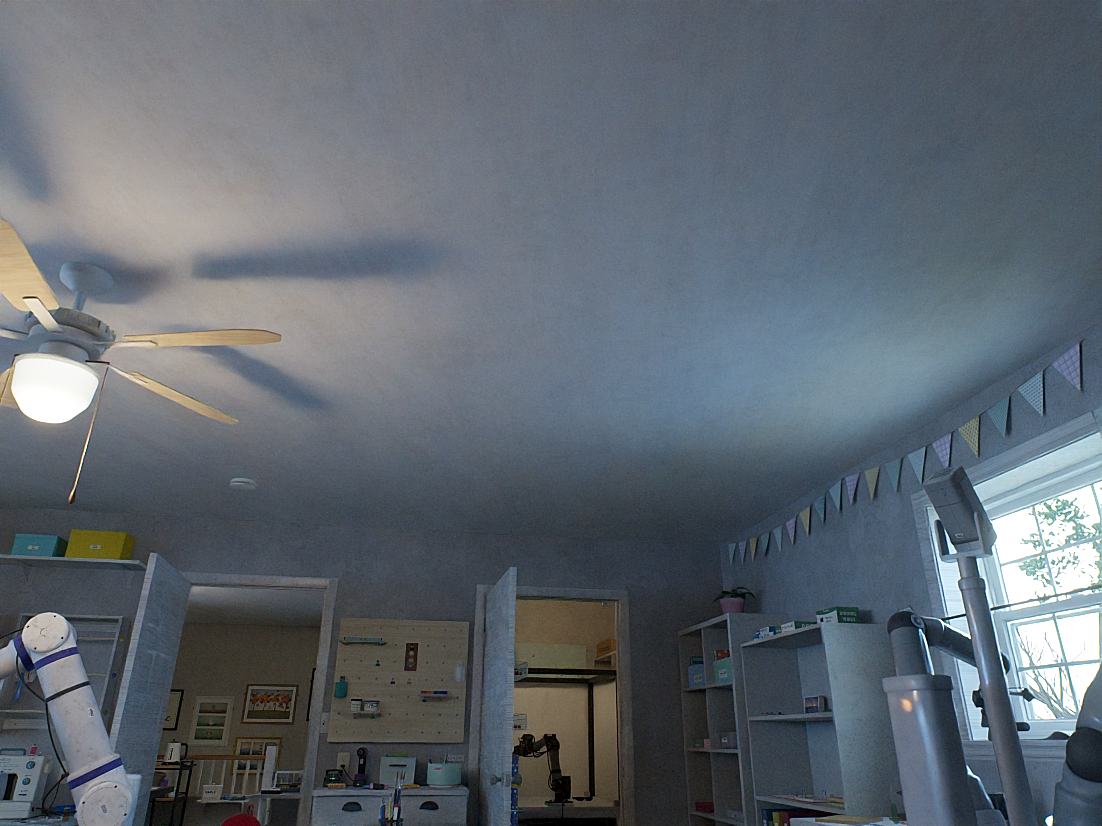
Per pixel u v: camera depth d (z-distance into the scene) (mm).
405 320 2540
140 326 2591
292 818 6139
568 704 6412
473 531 5141
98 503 4587
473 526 5019
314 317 2527
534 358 2787
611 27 1487
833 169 1852
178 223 2067
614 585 5196
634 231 2084
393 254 2193
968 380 2929
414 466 3913
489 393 3074
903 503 3444
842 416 3264
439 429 3439
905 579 3387
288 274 2292
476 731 4659
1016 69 1572
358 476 4071
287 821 6125
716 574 5366
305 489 4293
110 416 3328
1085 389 2545
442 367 2861
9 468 3993
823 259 2199
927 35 1498
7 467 3978
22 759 3875
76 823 3780
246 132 1753
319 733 4493
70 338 2142
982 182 1891
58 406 2088
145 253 2198
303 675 9415
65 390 2086
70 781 2451
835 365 2820
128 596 4605
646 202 1971
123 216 2041
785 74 1588
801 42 1515
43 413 2085
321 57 1558
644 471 3957
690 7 1445
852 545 3815
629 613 5139
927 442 3315
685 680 4976
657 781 4751
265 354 2775
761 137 1755
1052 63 1557
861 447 3608
